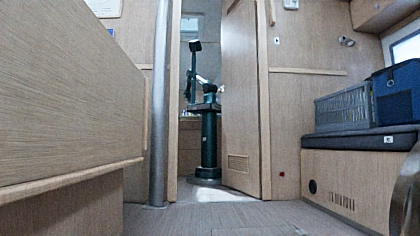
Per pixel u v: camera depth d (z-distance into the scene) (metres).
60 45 0.344
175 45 1.470
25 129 0.269
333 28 1.588
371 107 0.948
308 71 1.519
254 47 1.559
